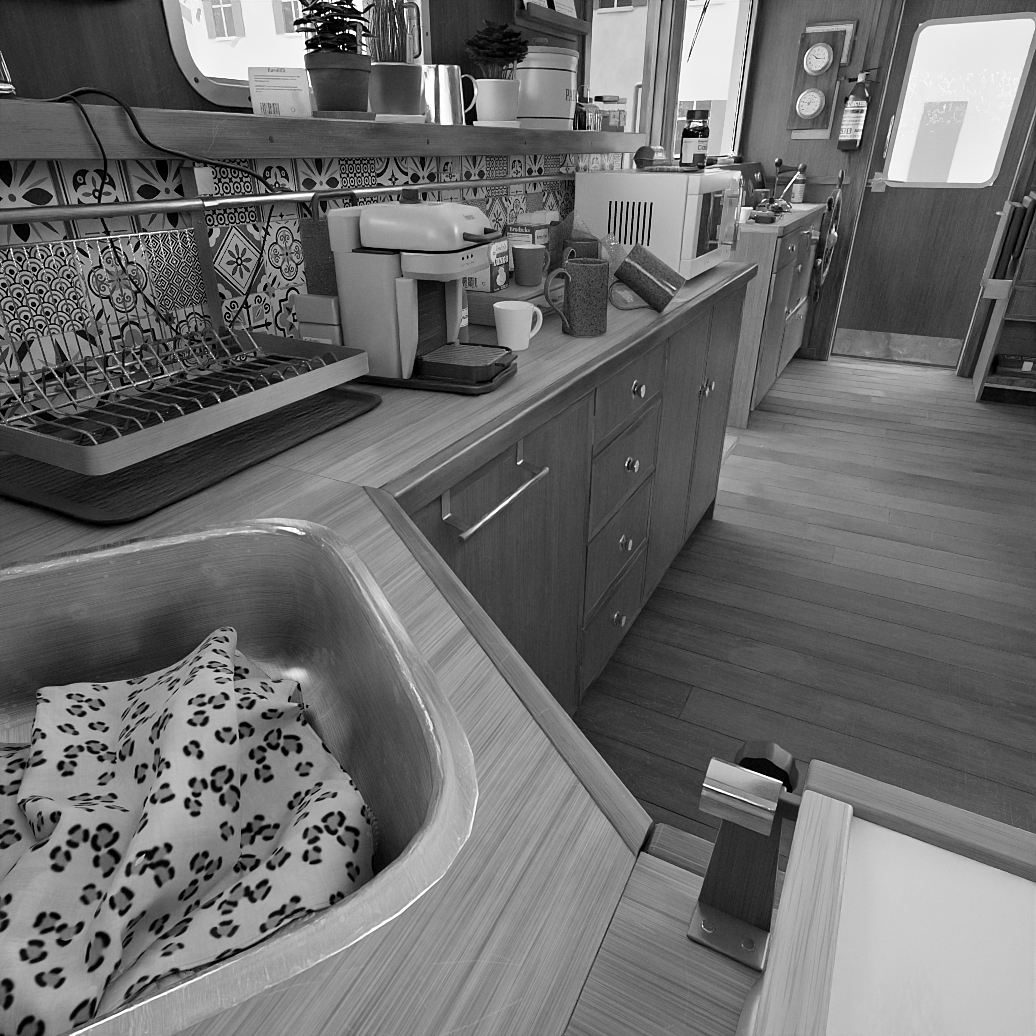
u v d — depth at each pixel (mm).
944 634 2047
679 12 2976
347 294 1036
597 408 1317
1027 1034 202
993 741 1682
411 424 943
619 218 1907
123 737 547
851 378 4297
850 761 1622
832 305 4488
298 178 1163
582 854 372
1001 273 3653
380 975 319
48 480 767
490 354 1104
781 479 2991
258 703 534
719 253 2117
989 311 4147
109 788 523
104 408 952
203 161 921
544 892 354
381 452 857
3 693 640
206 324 1066
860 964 218
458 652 519
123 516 678
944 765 1616
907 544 2507
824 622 2093
